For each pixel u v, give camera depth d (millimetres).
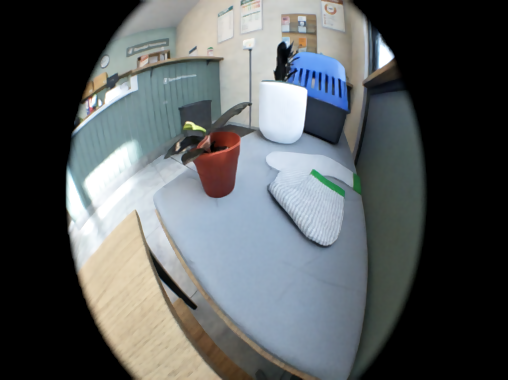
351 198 203
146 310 83
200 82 1662
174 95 1403
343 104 318
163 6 800
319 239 138
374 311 104
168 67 1131
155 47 1717
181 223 169
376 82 210
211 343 250
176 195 211
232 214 183
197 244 148
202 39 1696
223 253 141
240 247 147
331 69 296
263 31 1124
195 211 186
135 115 1016
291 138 352
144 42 1360
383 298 94
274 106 313
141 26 917
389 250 131
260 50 1309
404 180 110
